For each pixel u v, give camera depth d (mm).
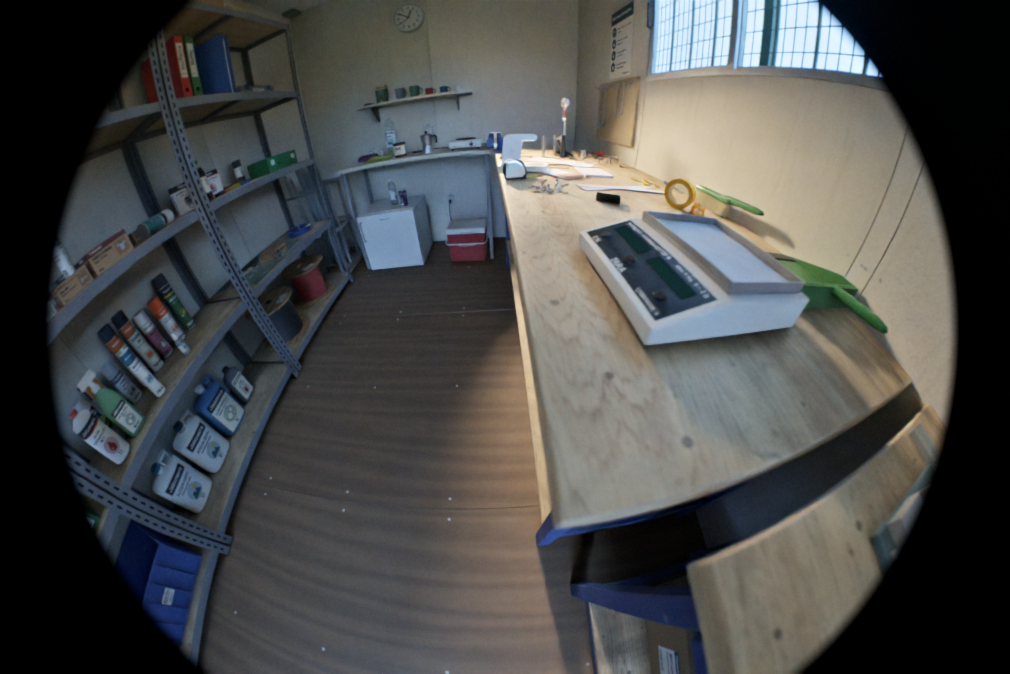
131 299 567
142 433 434
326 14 1105
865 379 193
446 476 996
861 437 263
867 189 222
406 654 496
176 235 784
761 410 196
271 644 409
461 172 2199
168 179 666
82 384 253
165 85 335
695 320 239
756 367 235
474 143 1721
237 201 1172
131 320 569
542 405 227
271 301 1344
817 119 277
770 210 496
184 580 384
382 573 701
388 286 2043
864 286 272
